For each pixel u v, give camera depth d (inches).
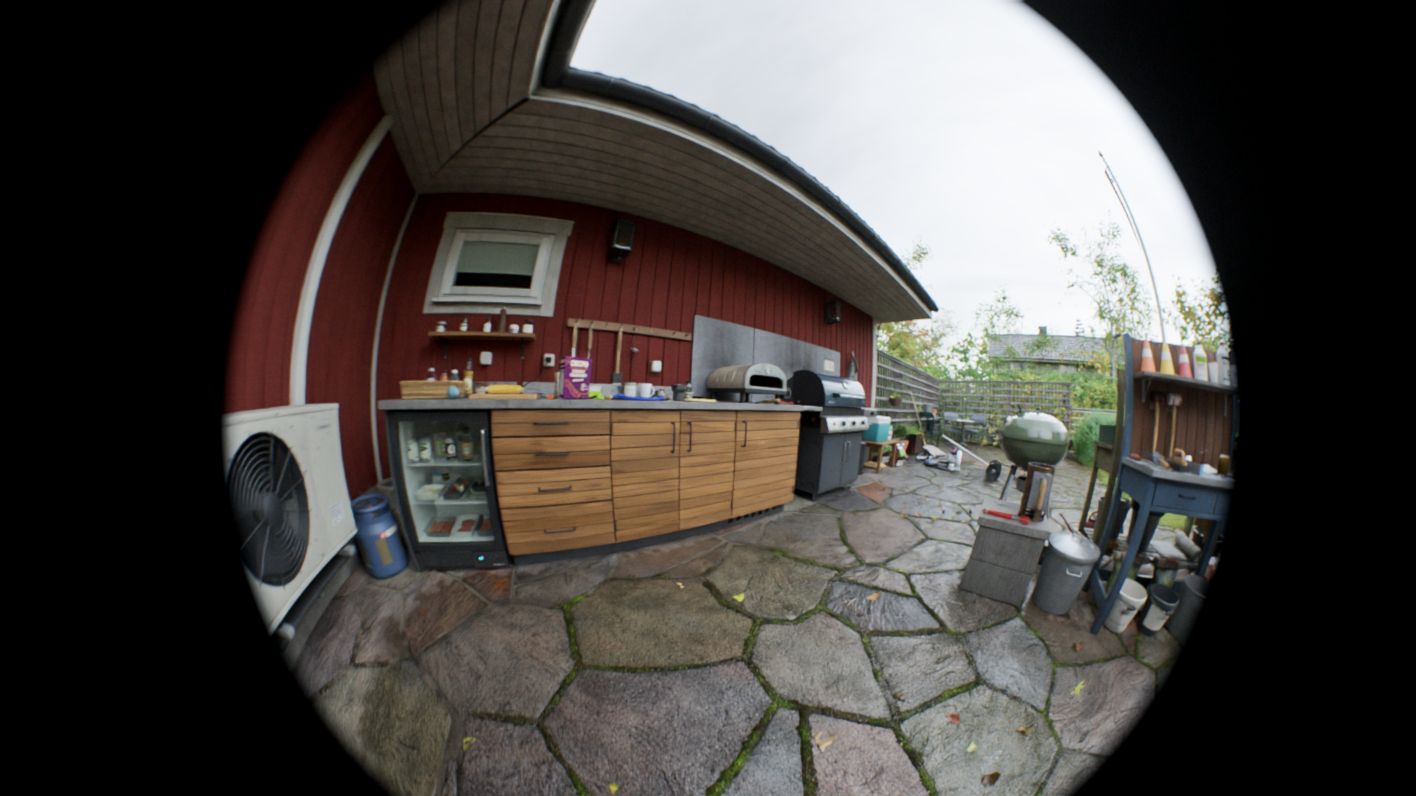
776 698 23.92
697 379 91.49
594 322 69.95
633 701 21.94
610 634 33.27
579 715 17.68
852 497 103.73
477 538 39.45
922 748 11.61
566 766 10.22
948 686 19.18
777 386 84.88
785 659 31.08
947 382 287.78
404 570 26.32
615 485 54.95
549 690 19.80
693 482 65.54
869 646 31.44
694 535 71.18
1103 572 17.17
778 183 57.68
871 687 23.47
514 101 19.43
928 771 8.16
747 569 56.34
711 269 91.47
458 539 36.59
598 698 21.09
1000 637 23.41
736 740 17.76
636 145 42.39
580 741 14.11
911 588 44.25
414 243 33.49
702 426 65.68
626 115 32.78
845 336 143.05
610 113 31.01
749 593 47.83
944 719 14.35
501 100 17.58
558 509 47.40
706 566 56.78
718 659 31.18
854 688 23.97
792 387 106.18
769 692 24.90
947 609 35.26
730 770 13.56
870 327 161.29
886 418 147.99
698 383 91.85
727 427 69.95
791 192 60.66
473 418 37.46
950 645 26.64
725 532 74.17
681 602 43.97
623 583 47.27
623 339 76.45
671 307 84.14
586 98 26.81
